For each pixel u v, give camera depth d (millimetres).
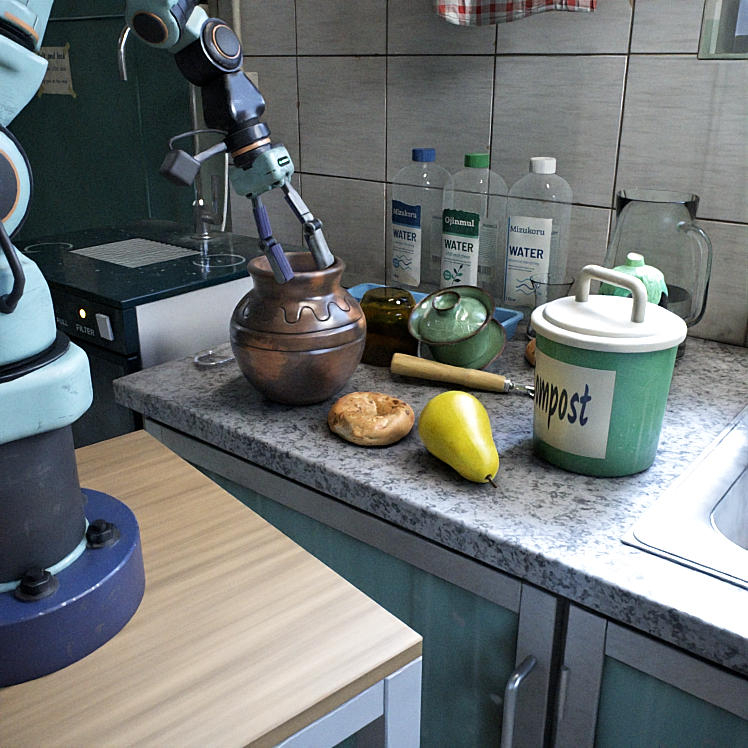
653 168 1061
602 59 1064
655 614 562
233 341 845
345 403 810
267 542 626
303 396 847
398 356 925
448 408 721
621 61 1049
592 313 715
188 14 683
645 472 734
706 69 987
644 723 619
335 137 1392
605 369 682
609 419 699
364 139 1353
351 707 498
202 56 695
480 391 913
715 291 1054
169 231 1356
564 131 1125
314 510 797
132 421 1030
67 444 514
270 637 523
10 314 454
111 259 1169
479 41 1169
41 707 467
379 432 772
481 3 1085
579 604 627
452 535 665
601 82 1073
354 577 794
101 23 1737
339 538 792
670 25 999
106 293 997
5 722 456
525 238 1095
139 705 468
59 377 471
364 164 1368
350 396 829
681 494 691
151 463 749
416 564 726
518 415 851
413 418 804
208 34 692
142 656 507
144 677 490
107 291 1005
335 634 526
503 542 633
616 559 606
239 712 463
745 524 763
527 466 745
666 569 594
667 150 1043
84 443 1129
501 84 1166
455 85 1214
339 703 486
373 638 522
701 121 1007
